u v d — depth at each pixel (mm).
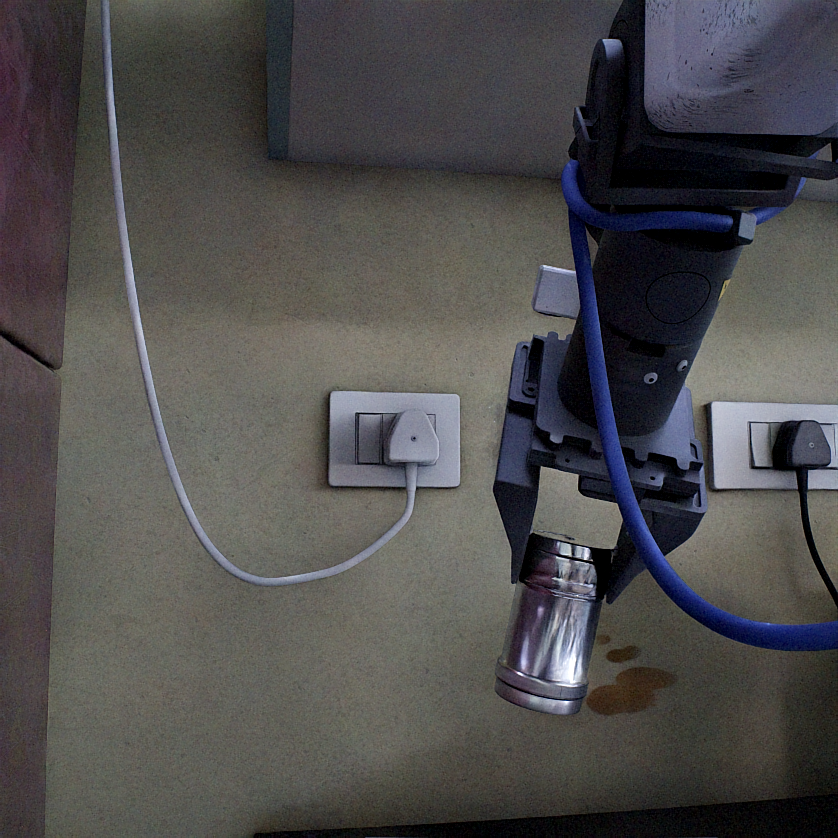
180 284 753
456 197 805
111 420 730
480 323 795
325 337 769
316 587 742
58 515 713
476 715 752
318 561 745
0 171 484
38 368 576
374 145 750
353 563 703
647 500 392
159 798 701
